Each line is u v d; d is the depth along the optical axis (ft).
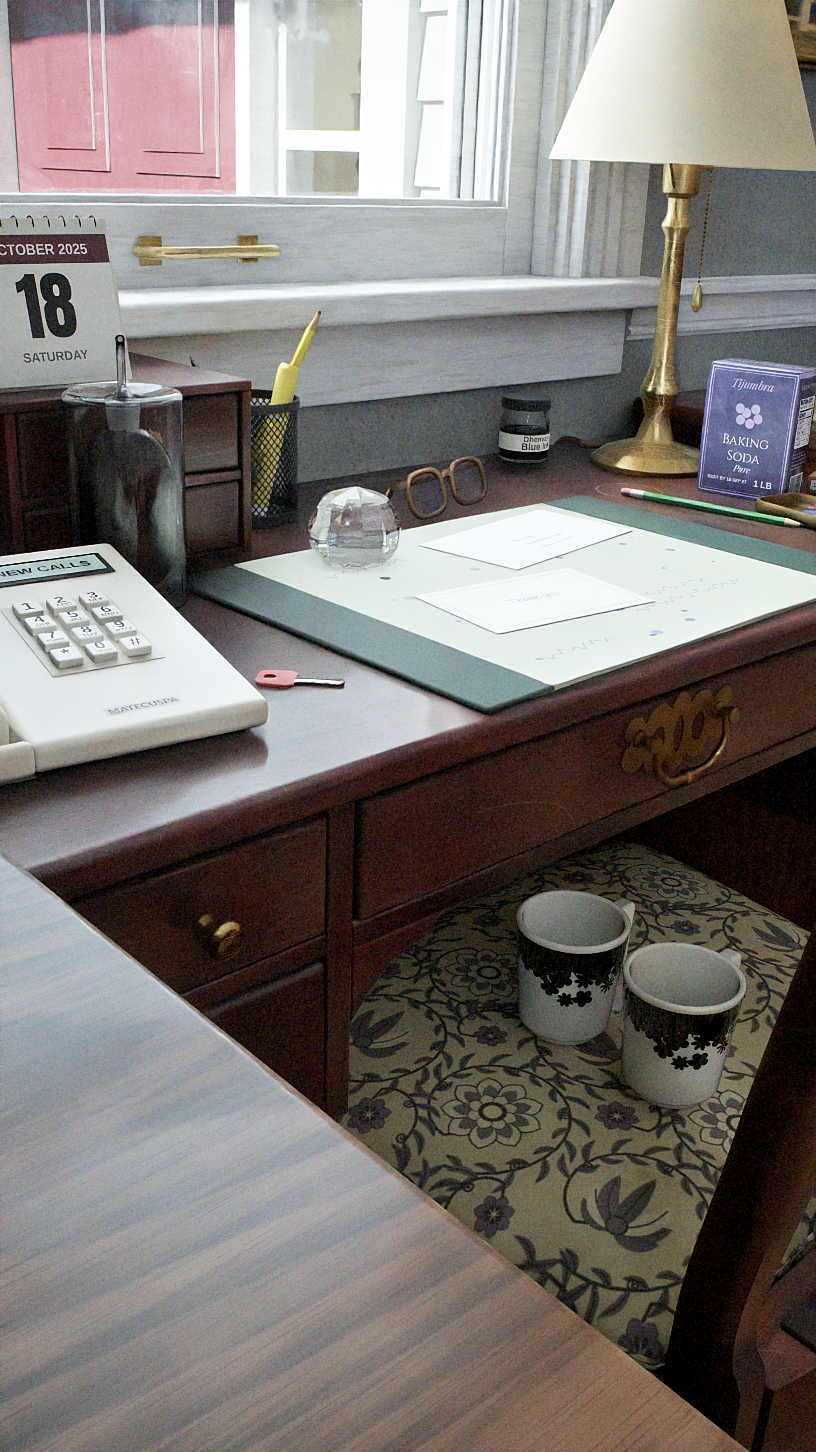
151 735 2.156
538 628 2.820
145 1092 1.202
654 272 4.946
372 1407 0.905
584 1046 3.104
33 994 1.334
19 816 1.971
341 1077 2.541
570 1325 0.976
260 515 3.515
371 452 4.310
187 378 3.131
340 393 4.086
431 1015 3.190
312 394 4.016
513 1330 0.970
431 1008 3.216
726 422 4.018
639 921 3.623
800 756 3.773
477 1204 2.677
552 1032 3.066
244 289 3.769
